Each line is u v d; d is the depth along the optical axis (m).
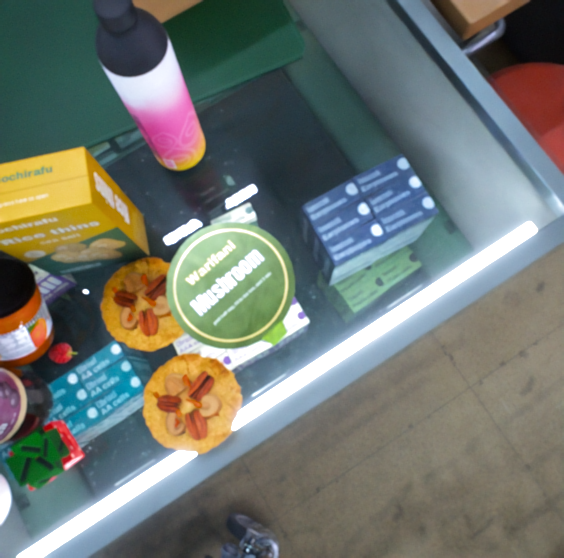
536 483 1.294
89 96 0.553
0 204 0.370
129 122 0.545
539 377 1.351
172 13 0.567
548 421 1.326
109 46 0.356
